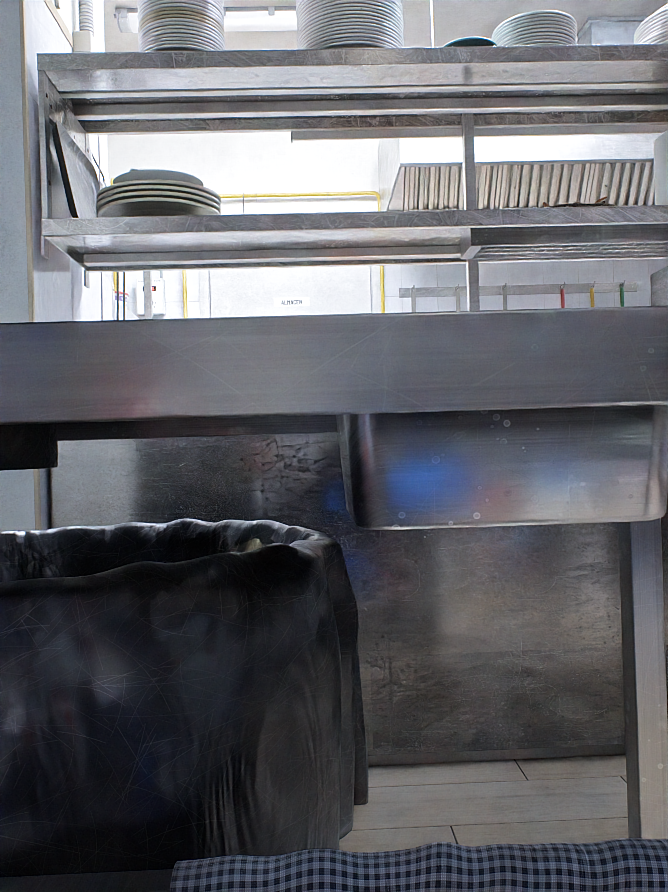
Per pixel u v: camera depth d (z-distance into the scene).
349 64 1.907
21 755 0.573
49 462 0.745
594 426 0.664
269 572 0.690
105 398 0.480
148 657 0.591
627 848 0.534
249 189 4.543
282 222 1.900
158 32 1.911
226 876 0.520
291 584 0.691
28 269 1.844
